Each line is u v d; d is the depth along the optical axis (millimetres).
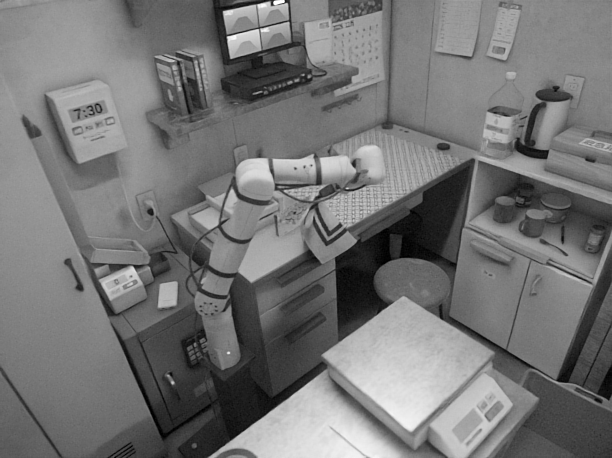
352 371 1066
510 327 2070
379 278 2007
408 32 2341
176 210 2032
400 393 1009
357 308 2489
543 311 1898
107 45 1584
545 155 1749
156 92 1760
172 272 1879
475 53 2115
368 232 1918
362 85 2412
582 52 1782
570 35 1789
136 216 1920
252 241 1806
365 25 2288
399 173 2166
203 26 1771
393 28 2400
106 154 1630
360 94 2469
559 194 1979
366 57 2373
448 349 1098
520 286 1933
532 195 2040
